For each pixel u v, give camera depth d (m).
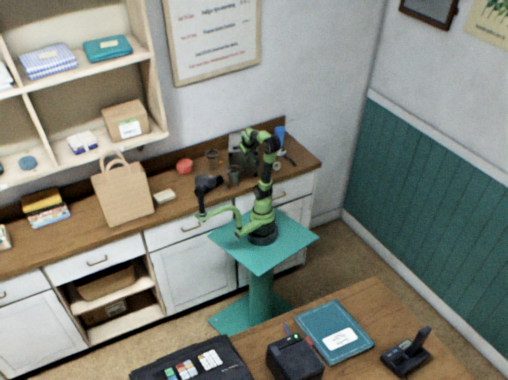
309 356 1.388
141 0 1.578
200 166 2.398
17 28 1.673
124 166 2.025
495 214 2.134
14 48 1.716
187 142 2.363
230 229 2.256
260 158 2.395
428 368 1.481
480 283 2.393
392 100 2.460
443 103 2.163
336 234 3.312
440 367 1.479
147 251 2.329
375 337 1.574
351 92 2.570
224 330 2.841
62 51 1.684
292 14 2.079
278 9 2.035
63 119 1.996
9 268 2.032
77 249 2.086
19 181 1.892
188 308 2.958
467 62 1.964
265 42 2.127
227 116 2.346
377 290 1.703
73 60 1.664
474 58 1.927
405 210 2.709
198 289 2.742
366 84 2.572
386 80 2.442
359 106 2.675
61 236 2.140
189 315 2.959
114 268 2.670
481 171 2.111
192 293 2.747
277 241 2.173
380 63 2.433
